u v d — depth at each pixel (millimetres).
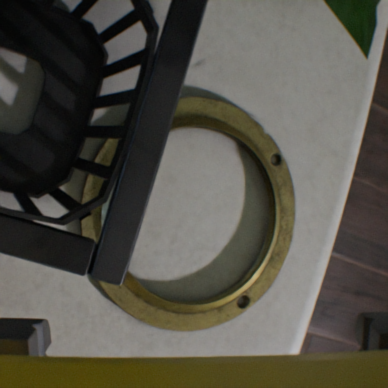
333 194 354
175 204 329
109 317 328
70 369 70
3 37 291
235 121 328
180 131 325
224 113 326
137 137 252
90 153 314
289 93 339
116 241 255
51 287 317
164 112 254
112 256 256
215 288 341
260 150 334
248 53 329
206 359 72
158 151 255
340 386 60
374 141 1214
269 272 345
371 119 1206
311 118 344
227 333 347
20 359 74
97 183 313
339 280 1231
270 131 338
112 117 314
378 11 349
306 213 351
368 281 1252
